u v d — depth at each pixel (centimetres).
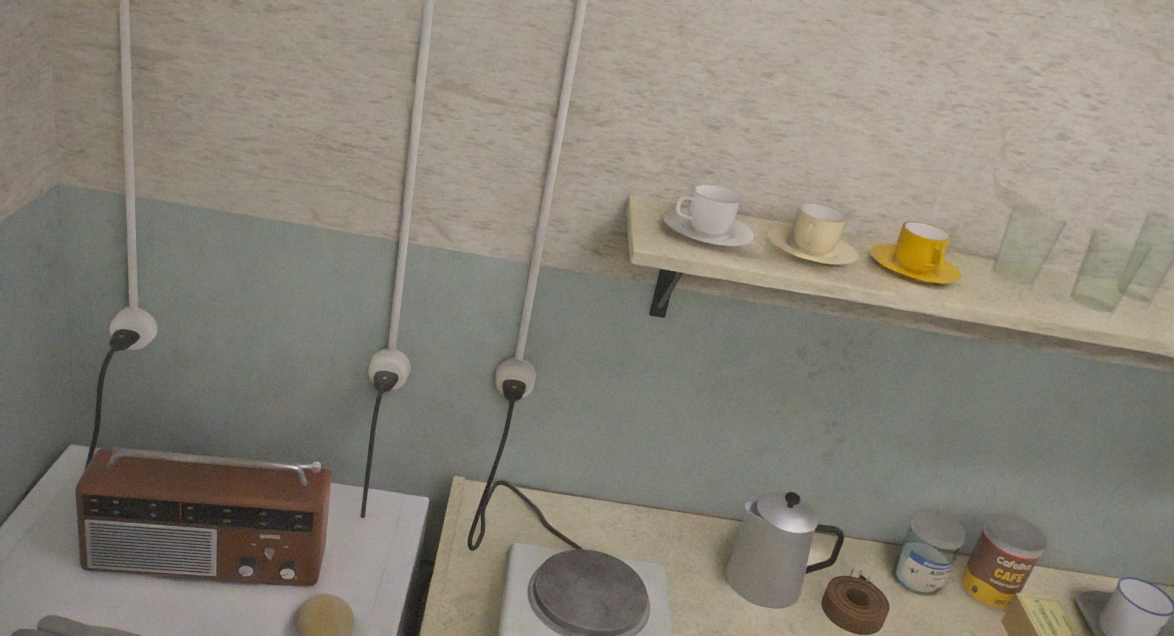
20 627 118.0
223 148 134.2
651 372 150.3
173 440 156.5
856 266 128.2
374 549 141.1
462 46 127.7
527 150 134.1
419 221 139.0
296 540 127.4
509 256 141.5
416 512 150.0
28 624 118.6
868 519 163.2
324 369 150.3
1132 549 165.9
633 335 147.3
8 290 127.7
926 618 148.5
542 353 148.8
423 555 167.2
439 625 129.2
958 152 134.0
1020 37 126.9
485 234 139.9
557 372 150.3
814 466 158.3
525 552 135.0
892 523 163.6
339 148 134.1
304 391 152.1
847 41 127.2
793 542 139.7
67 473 143.4
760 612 142.9
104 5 125.5
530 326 146.7
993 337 147.3
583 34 126.9
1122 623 149.4
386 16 126.0
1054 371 149.9
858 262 129.7
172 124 132.7
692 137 133.2
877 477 159.2
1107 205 137.5
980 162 134.7
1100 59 128.1
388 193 137.1
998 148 133.7
